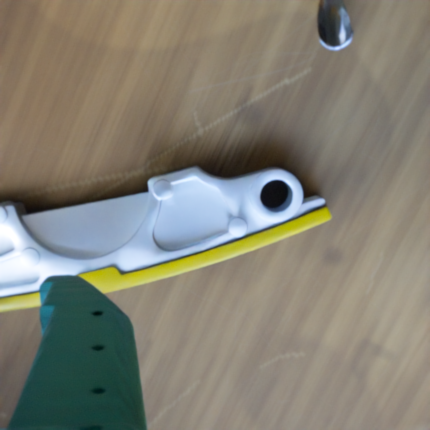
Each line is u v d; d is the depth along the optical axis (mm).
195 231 129
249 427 145
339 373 143
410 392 145
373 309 140
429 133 132
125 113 130
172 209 129
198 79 129
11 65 127
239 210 127
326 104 131
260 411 145
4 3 125
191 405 144
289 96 130
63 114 129
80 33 126
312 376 143
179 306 139
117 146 131
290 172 133
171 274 127
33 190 133
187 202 129
